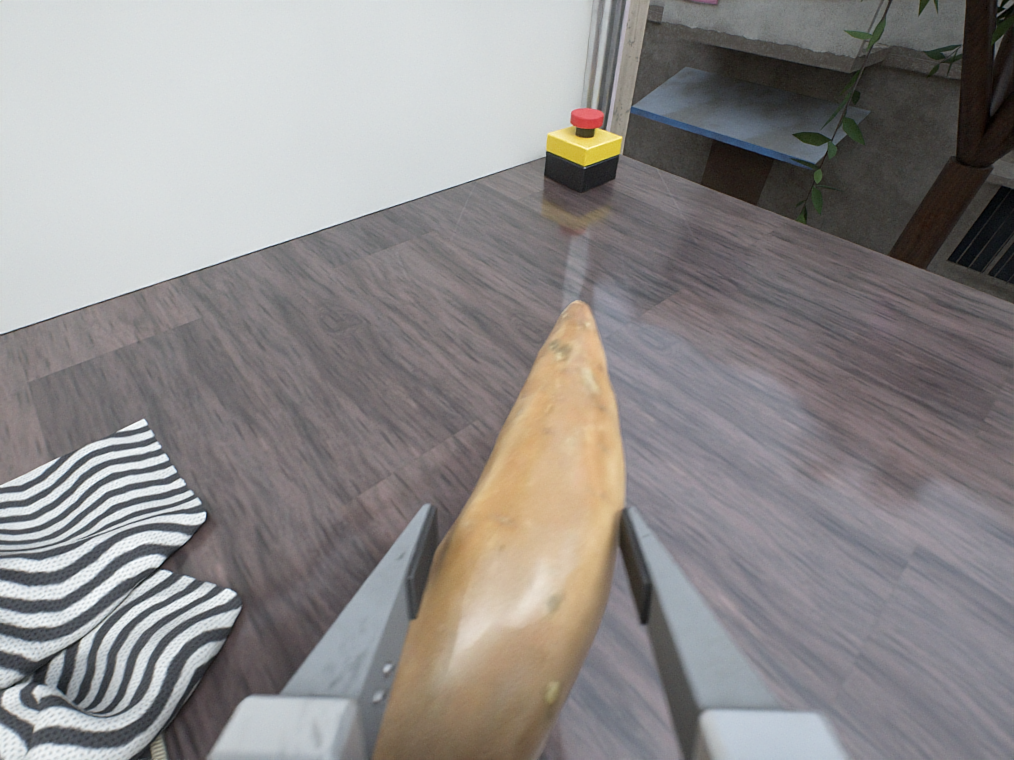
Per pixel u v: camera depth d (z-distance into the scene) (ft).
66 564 0.786
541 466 0.497
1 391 1.157
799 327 1.420
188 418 1.114
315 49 1.436
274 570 0.871
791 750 0.250
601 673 0.769
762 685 0.296
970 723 0.736
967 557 0.926
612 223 1.846
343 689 0.295
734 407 1.186
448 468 1.037
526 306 1.456
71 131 1.183
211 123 1.362
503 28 1.806
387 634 0.349
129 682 0.689
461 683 0.400
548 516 0.465
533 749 0.414
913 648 0.808
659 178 2.160
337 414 1.135
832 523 0.969
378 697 0.321
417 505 0.972
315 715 0.269
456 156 1.967
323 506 0.964
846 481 1.041
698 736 0.275
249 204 1.541
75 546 0.808
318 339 1.322
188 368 1.229
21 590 0.744
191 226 1.464
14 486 0.972
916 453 1.100
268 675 0.755
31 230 1.229
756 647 0.803
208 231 1.503
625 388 1.222
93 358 1.245
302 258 1.610
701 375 1.263
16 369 1.210
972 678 0.779
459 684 0.399
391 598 0.369
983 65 8.796
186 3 1.199
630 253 1.692
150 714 0.640
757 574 0.891
